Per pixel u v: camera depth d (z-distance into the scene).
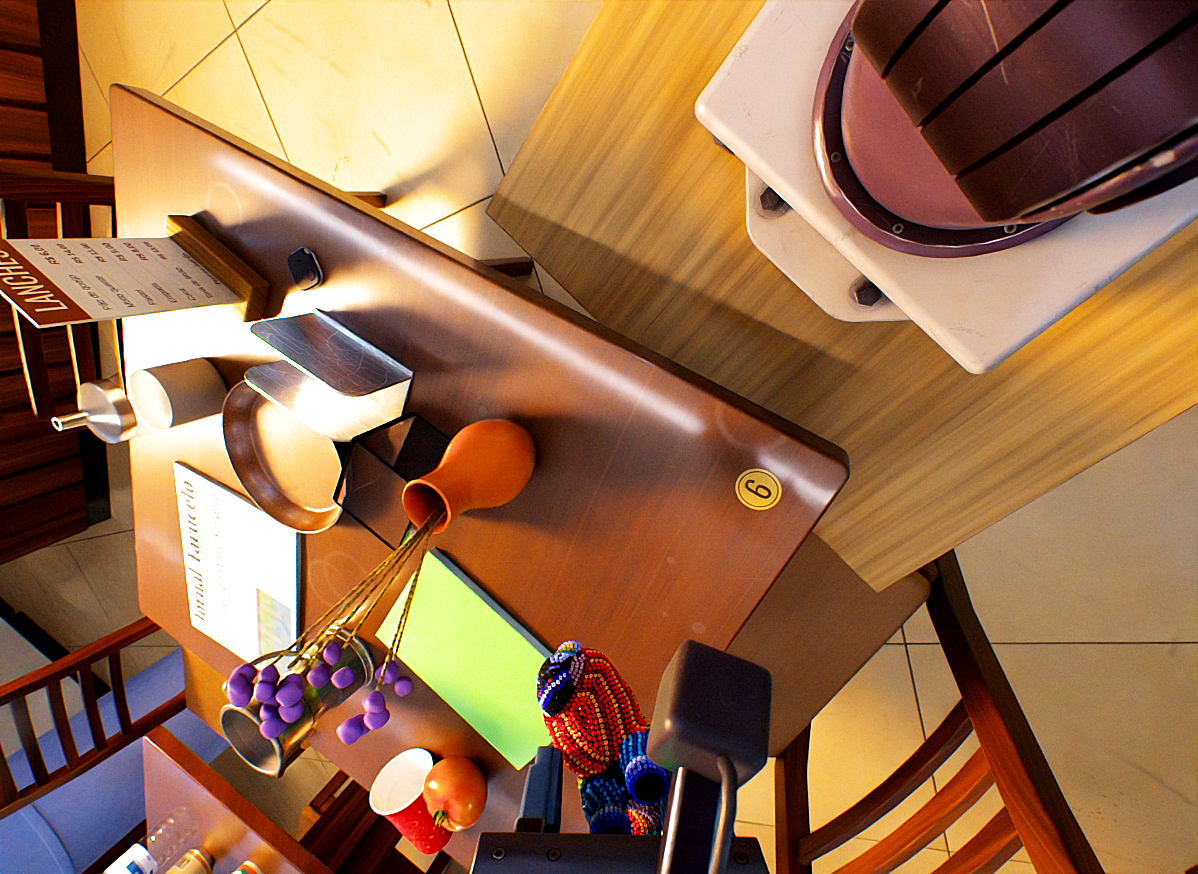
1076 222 0.240
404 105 1.230
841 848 1.441
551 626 0.538
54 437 1.992
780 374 0.481
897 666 1.214
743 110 0.275
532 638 0.551
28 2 1.408
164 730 1.072
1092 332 0.389
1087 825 1.166
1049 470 0.426
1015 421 0.424
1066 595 1.037
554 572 0.514
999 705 0.519
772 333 0.472
